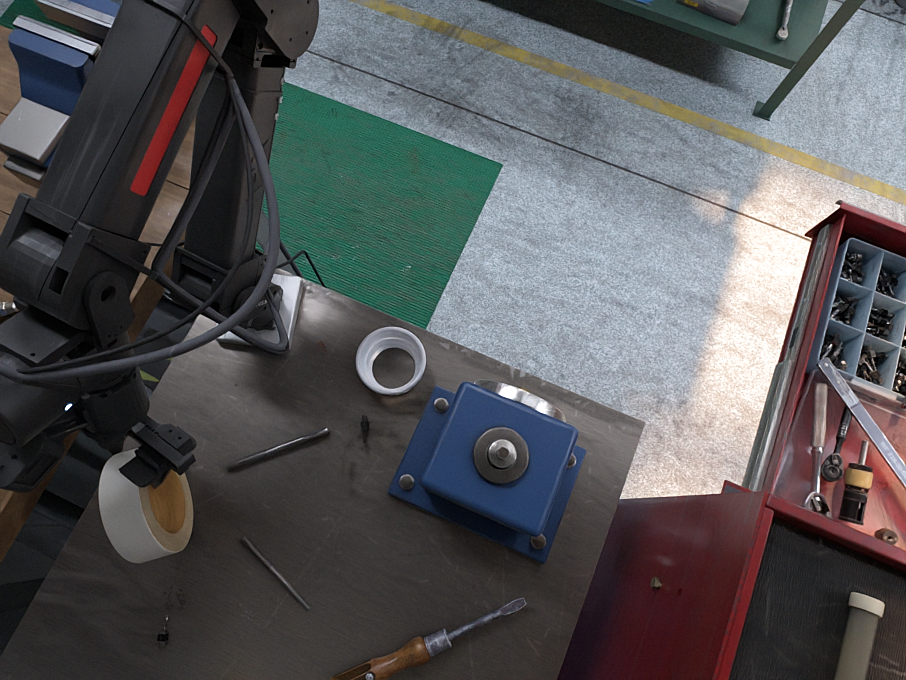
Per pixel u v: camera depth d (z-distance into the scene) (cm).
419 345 63.9
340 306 69.4
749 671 44.1
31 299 36.6
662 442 150.2
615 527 81.3
